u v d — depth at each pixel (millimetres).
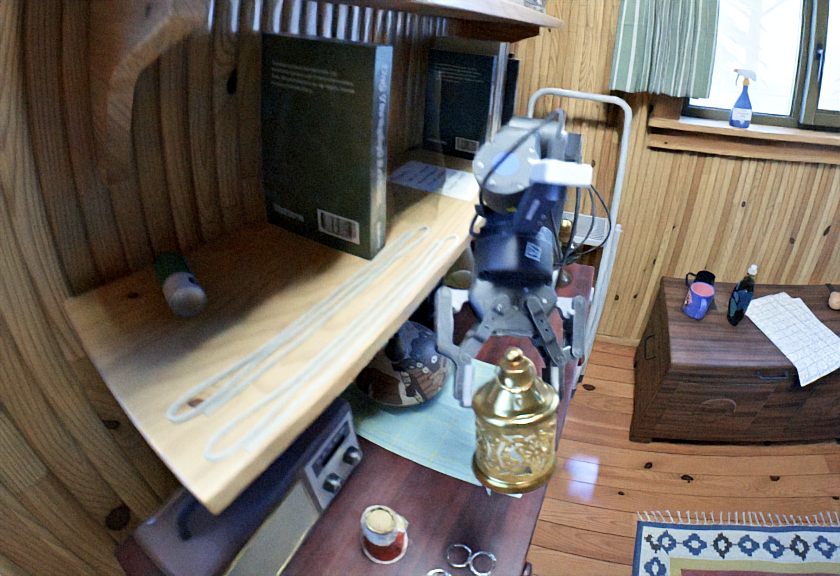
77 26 187
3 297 103
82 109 194
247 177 374
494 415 188
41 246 142
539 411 190
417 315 657
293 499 175
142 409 106
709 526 437
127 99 195
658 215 1336
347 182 350
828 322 789
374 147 348
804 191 1135
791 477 508
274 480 174
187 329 187
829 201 1092
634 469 702
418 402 402
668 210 1324
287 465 195
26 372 99
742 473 586
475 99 699
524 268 285
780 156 1160
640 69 1249
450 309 266
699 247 1278
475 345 247
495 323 261
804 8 1210
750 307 968
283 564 131
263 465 114
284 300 261
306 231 366
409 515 234
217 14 329
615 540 456
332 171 353
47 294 136
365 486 266
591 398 1055
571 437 869
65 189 172
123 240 220
